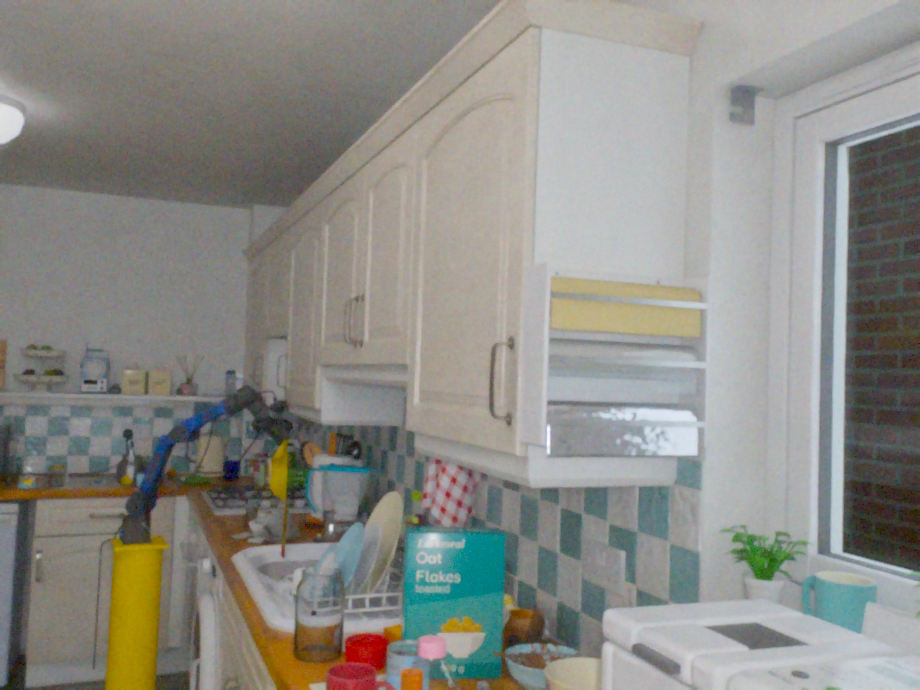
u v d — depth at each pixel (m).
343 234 2.625
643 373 1.488
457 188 1.719
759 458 1.493
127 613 2.794
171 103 2.976
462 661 1.643
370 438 3.383
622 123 1.492
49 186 4.463
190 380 4.624
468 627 1.646
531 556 2.026
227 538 2.921
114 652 2.797
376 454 3.294
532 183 1.427
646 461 1.493
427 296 1.860
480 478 2.329
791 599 1.426
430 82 1.823
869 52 1.303
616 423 1.379
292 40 2.368
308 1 2.117
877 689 0.853
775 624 1.076
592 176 1.468
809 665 0.916
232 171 3.960
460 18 2.182
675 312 1.435
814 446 1.409
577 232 1.455
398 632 1.724
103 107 3.056
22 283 4.458
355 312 2.442
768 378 1.499
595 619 1.748
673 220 1.525
